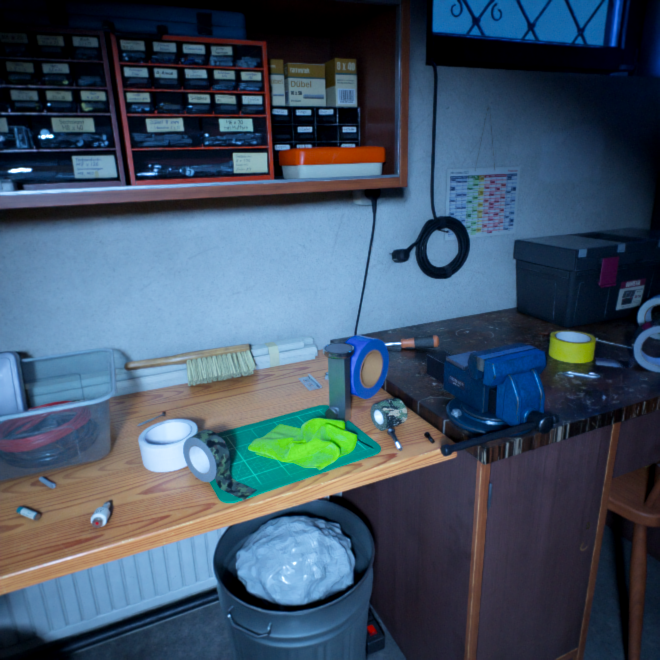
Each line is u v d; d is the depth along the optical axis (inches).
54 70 32.42
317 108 43.08
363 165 39.98
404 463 35.15
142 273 46.76
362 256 55.58
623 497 47.99
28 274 43.05
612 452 42.23
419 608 48.04
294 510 52.41
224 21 35.87
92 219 43.93
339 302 55.92
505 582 41.02
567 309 56.62
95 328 46.36
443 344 53.66
